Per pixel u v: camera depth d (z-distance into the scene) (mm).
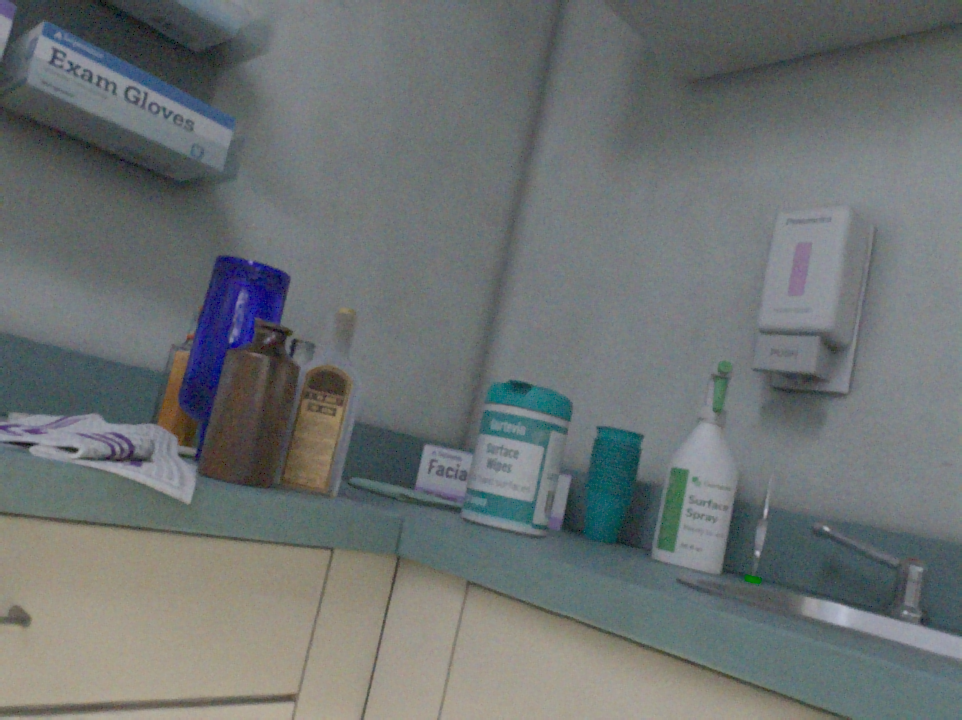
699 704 590
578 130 1599
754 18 1224
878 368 1103
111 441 664
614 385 1397
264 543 735
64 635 620
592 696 651
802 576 1089
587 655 663
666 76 1478
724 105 1376
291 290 1313
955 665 555
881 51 1206
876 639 592
